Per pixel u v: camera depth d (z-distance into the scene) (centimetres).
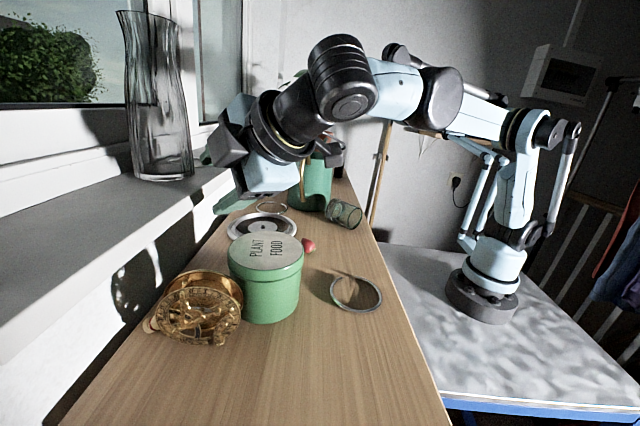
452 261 77.1
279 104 19.7
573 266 161.4
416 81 19.7
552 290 169.4
